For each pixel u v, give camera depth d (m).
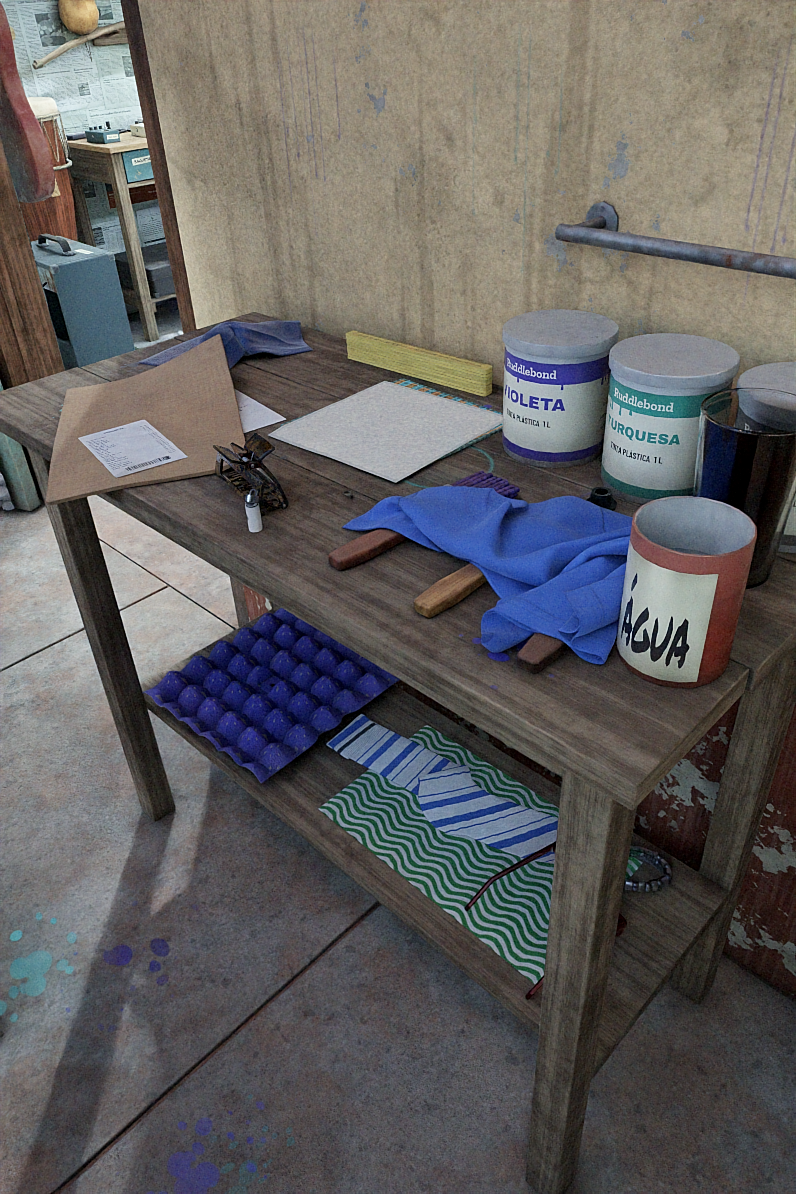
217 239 1.390
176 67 1.276
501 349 1.079
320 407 1.045
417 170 1.048
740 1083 1.134
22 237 2.179
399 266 1.138
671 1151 1.072
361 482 0.883
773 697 0.897
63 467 0.932
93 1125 1.125
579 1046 0.820
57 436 0.995
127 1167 1.083
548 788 1.219
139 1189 1.063
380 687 1.365
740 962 1.280
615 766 0.551
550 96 0.888
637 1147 1.077
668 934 1.027
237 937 1.339
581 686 0.615
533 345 0.822
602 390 0.858
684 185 0.832
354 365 1.155
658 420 0.769
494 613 0.671
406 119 1.027
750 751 0.951
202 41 1.213
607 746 0.566
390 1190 1.050
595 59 0.839
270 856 1.462
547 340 0.828
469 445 0.939
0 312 2.209
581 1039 0.815
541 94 0.894
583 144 0.886
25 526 2.420
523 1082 1.146
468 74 0.943
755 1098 1.118
